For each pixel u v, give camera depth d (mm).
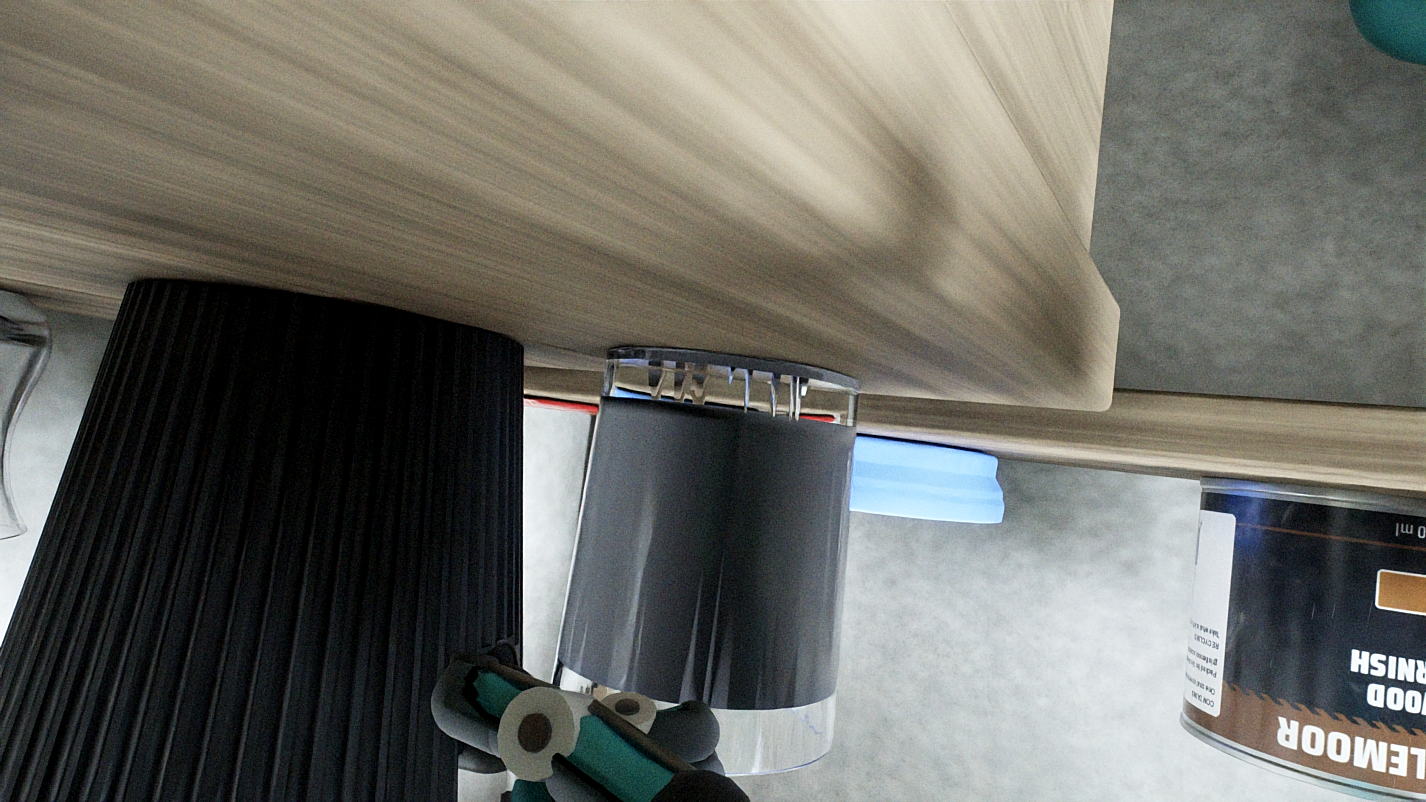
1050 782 534
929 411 287
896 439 379
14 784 175
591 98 57
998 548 568
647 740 103
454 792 205
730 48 57
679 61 53
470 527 216
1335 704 328
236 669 178
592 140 65
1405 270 470
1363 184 485
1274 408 235
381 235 112
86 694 177
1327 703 329
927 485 370
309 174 85
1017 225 129
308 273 157
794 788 624
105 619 180
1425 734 319
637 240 97
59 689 179
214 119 71
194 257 155
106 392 199
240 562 182
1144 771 507
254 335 191
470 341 218
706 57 55
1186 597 506
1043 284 148
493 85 56
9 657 189
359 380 196
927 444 383
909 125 87
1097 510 538
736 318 147
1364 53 492
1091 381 202
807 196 73
